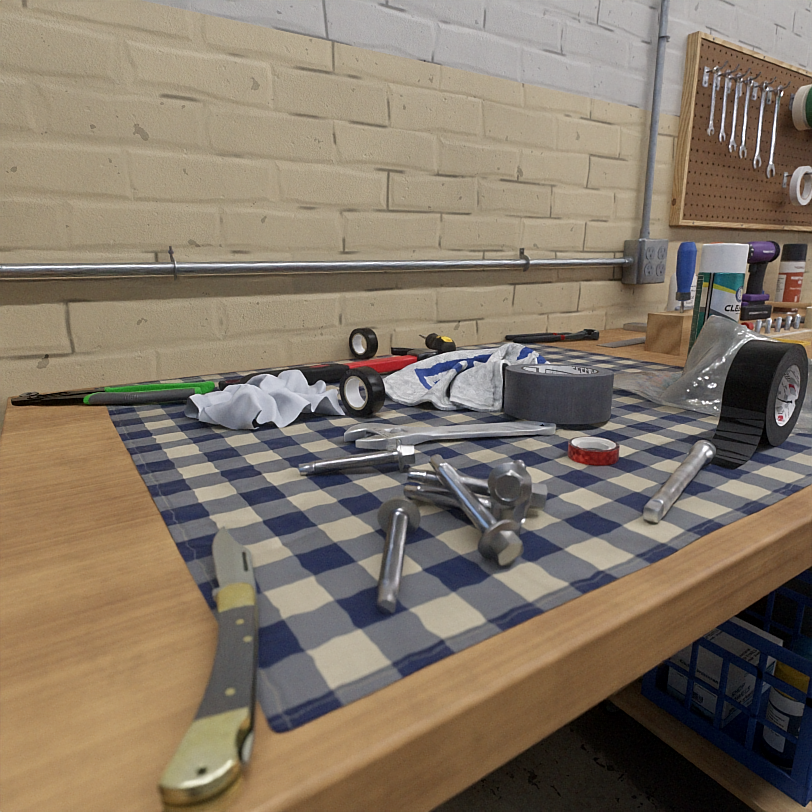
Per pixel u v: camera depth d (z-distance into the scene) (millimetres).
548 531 358
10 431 583
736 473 452
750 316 1536
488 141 1076
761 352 494
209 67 791
